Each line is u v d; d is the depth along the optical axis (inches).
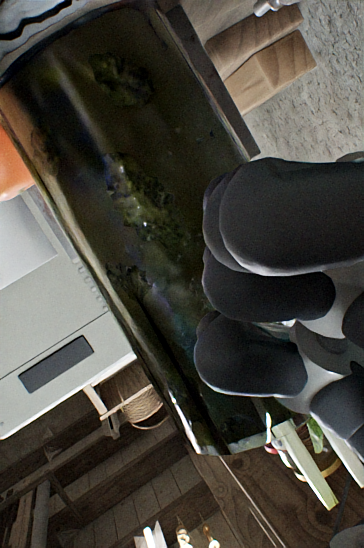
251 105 16.93
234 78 16.86
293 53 15.79
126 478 156.38
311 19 17.26
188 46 10.34
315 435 7.82
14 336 28.00
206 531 97.52
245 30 14.81
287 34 15.74
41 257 17.54
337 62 17.30
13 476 216.45
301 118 21.18
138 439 190.07
